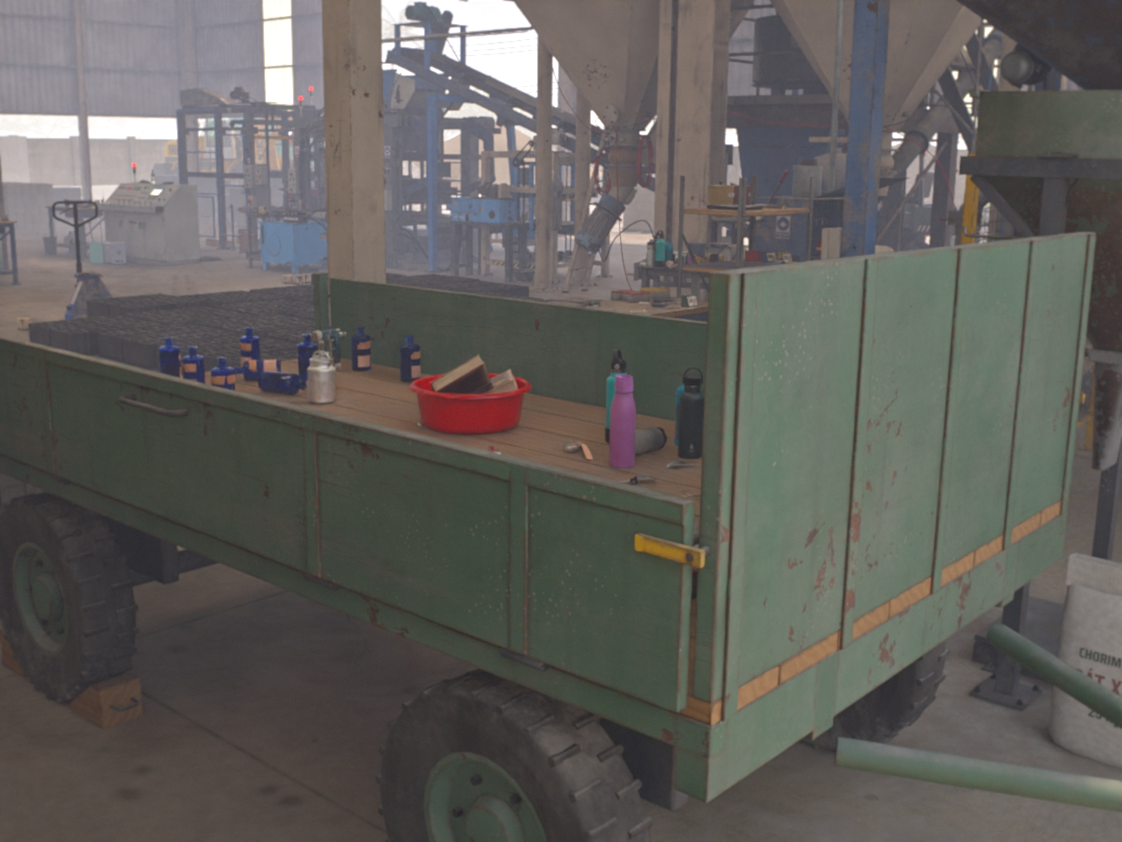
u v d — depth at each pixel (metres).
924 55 11.477
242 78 32.613
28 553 3.852
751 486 1.951
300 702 3.864
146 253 18.492
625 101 13.583
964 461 2.615
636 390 4.148
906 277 2.264
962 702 3.921
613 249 22.301
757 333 1.894
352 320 5.105
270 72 31.758
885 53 5.557
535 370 4.448
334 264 7.353
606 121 13.811
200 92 21.010
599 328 4.215
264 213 17.735
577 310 4.269
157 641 4.321
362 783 3.372
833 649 2.268
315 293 5.160
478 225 16.626
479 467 2.185
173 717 3.742
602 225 14.099
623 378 3.383
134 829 3.113
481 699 2.438
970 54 13.634
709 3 12.072
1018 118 3.693
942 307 2.407
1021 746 3.624
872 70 5.505
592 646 2.076
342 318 5.147
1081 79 5.717
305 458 2.531
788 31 13.423
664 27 12.485
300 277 15.834
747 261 8.561
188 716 3.751
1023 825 3.187
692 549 1.881
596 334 4.228
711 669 1.950
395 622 2.475
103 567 3.638
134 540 3.900
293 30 30.865
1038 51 5.680
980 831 3.159
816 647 2.214
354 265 7.241
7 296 14.299
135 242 18.641
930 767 2.285
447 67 18.619
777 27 13.525
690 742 2.002
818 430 2.092
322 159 19.120
